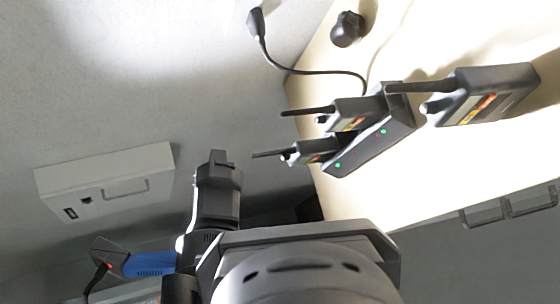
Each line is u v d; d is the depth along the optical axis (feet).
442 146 1.542
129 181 3.157
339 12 1.854
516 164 1.252
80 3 1.478
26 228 4.291
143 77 2.133
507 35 1.153
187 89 2.425
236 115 3.065
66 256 6.664
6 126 2.164
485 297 4.699
